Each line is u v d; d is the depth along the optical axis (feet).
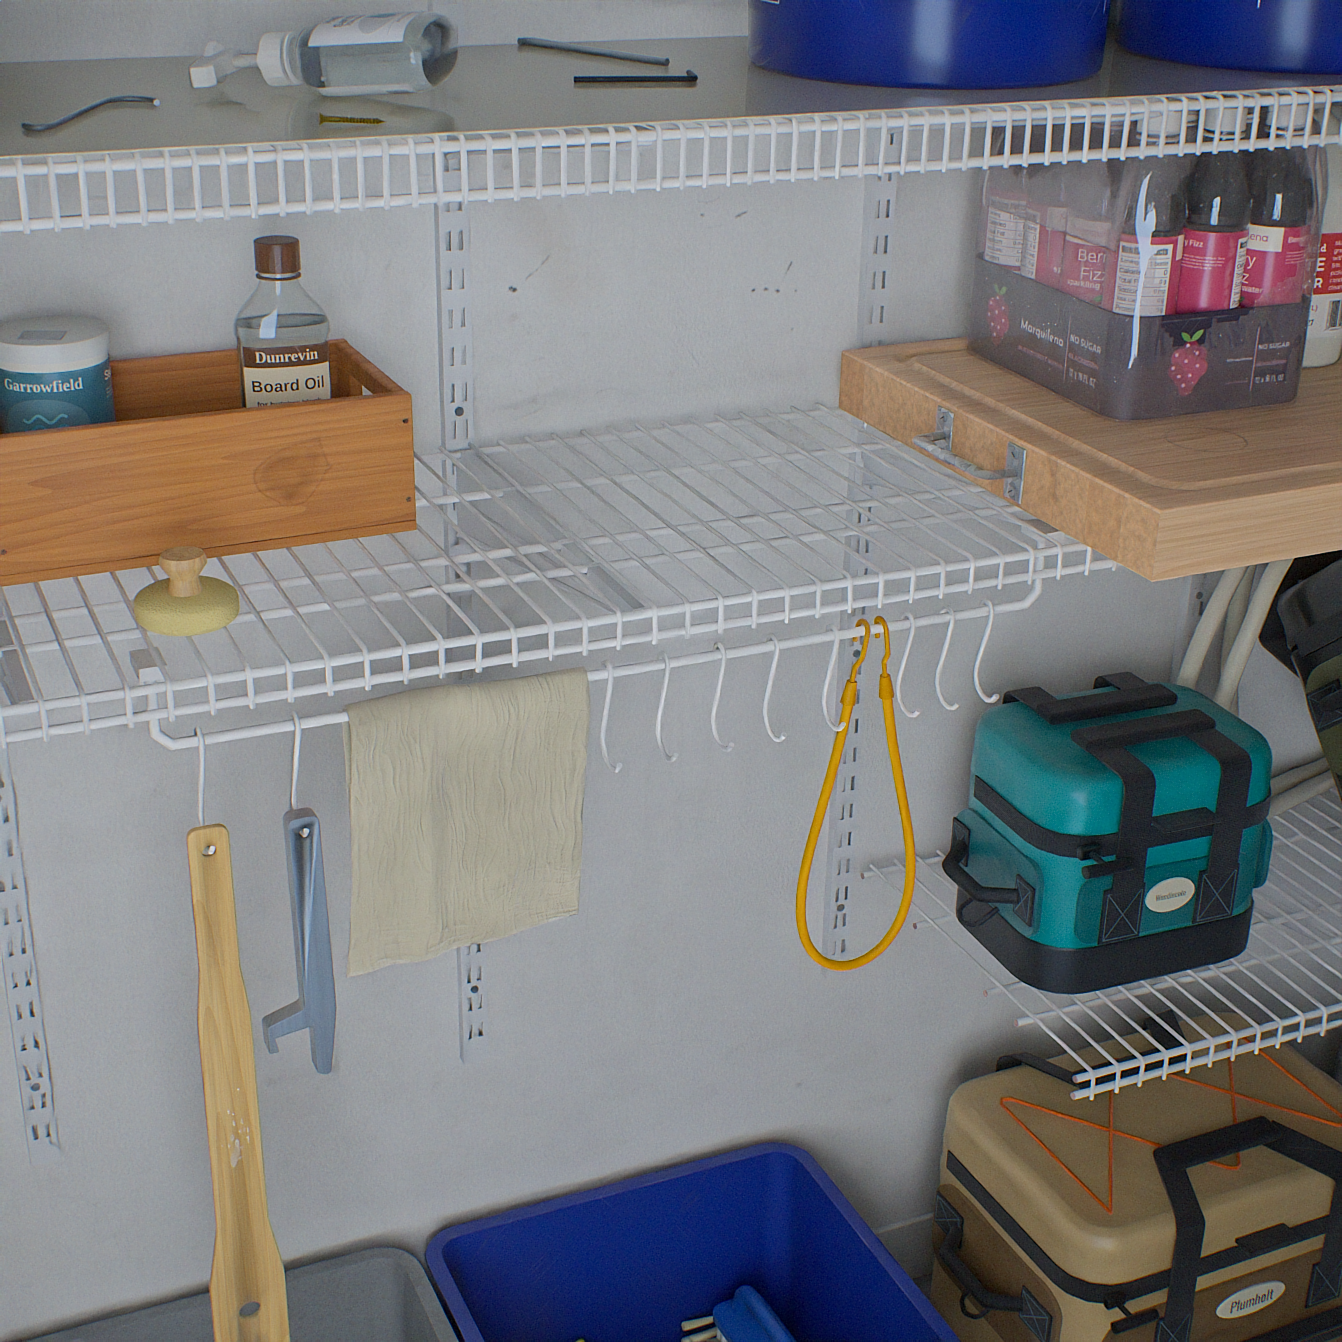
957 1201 6.819
